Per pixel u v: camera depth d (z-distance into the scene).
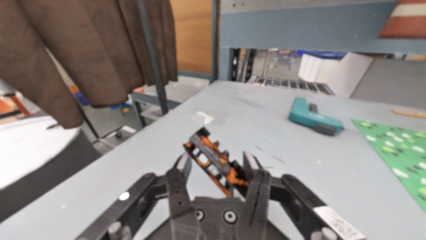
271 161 0.260
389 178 0.229
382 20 0.398
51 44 0.353
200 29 0.755
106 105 0.486
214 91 0.588
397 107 0.455
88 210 0.187
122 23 0.527
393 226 0.171
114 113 2.072
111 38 0.481
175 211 0.067
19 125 0.596
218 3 0.654
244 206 0.069
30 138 0.527
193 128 0.353
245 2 0.526
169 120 0.386
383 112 0.425
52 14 0.322
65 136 0.537
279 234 0.061
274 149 0.287
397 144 0.298
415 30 0.318
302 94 0.557
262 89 0.609
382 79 0.626
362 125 0.362
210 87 0.634
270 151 0.282
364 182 0.222
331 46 0.475
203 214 0.071
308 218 0.074
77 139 0.528
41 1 0.305
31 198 0.399
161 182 0.103
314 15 0.457
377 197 0.202
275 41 0.542
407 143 0.301
